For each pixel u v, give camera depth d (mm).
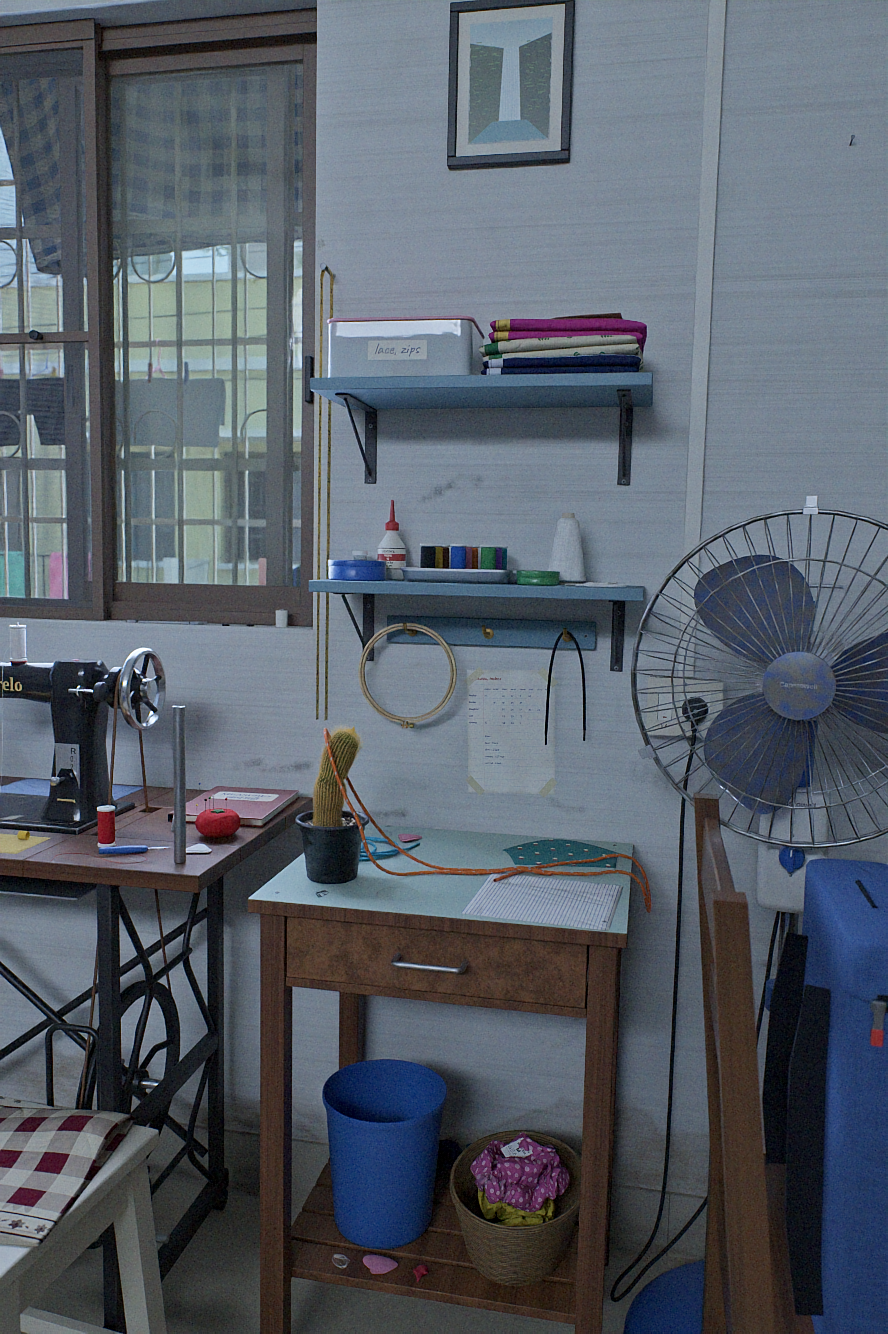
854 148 1512
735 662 1623
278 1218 1415
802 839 1377
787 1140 957
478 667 1709
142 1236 1276
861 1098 893
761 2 1517
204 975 1874
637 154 1574
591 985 1289
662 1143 1730
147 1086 1626
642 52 1557
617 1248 1756
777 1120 1158
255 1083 1875
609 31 1564
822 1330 937
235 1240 1756
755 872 1651
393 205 1658
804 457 1571
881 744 1591
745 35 1526
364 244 1674
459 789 1738
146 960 1521
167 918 1877
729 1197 858
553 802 1707
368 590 1527
